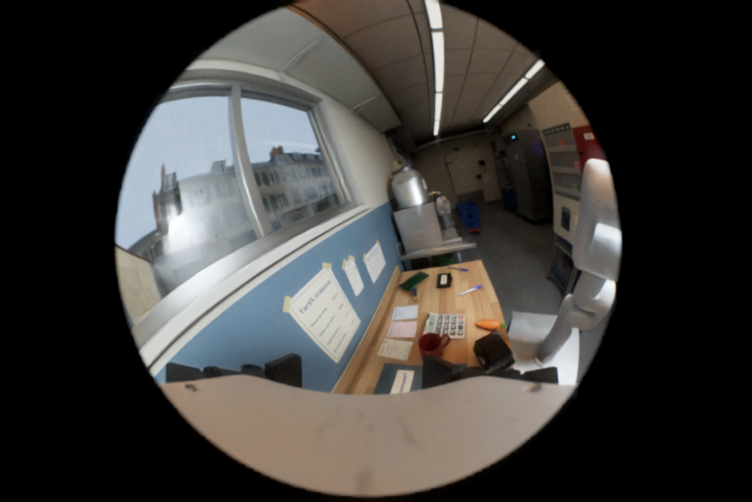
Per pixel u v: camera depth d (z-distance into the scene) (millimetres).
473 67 602
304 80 447
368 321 641
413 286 770
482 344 296
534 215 1773
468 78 860
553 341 146
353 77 547
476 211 2508
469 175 3899
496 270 1569
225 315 193
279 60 231
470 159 3658
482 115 2093
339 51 302
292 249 362
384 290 841
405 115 2072
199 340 121
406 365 415
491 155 3311
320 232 463
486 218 3216
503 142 2033
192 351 95
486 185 3822
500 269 1540
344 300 534
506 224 2470
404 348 508
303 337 347
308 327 371
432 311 637
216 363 130
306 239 409
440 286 755
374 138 1302
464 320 492
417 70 853
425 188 1009
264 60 186
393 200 1349
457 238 989
